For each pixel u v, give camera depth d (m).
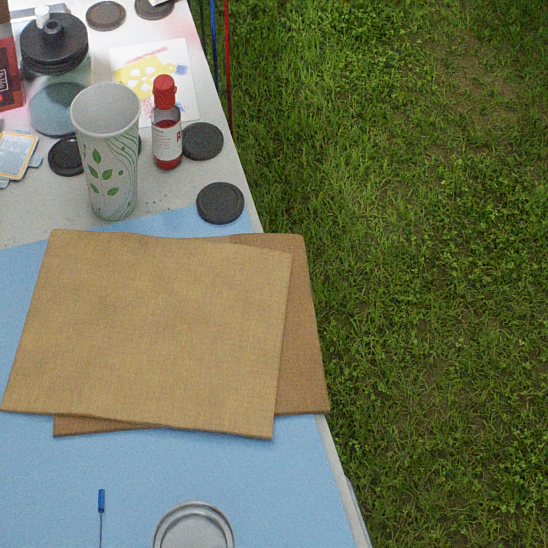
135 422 1.084
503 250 2.370
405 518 1.959
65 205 1.287
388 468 2.016
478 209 2.439
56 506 1.032
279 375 1.123
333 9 2.912
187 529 0.996
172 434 1.084
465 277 2.321
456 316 2.253
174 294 1.184
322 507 1.034
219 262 1.214
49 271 1.208
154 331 1.153
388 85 2.718
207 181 1.314
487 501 1.981
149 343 1.143
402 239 2.357
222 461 1.065
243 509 1.032
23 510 1.029
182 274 1.202
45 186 1.307
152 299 1.181
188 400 1.098
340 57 2.777
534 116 2.646
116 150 1.206
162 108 1.279
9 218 1.274
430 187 2.491
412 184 2.497
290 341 1.153
